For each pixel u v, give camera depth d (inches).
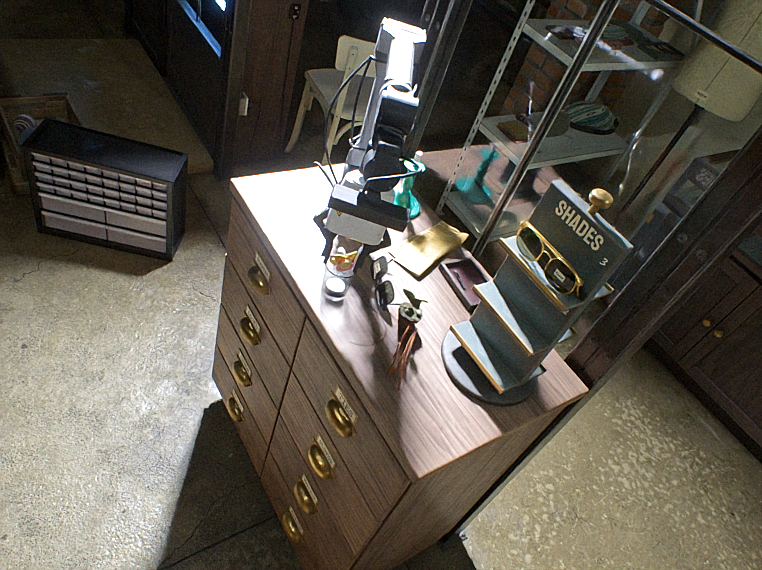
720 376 93.63
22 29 120.70
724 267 88.95
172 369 76.11
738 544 81.50
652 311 40.42
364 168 34.41
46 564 57.52
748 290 86.84
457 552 69.71
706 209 35.85
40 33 121.50
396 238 52.09
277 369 52.82
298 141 120.15
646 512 80.97
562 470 81.96
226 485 67.68
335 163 118.35
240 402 64.41
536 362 40.02
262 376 56.62
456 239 53.88
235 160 108.45
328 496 49.65
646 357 103.46
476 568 69.01
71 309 78.15
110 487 64.06
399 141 34.90
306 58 146.40
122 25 132.58
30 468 63.16
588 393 47.10
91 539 60.09
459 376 42.40
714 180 34.95
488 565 69.66
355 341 42.64
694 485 86.57
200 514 64.69
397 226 34.61
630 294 41.54
